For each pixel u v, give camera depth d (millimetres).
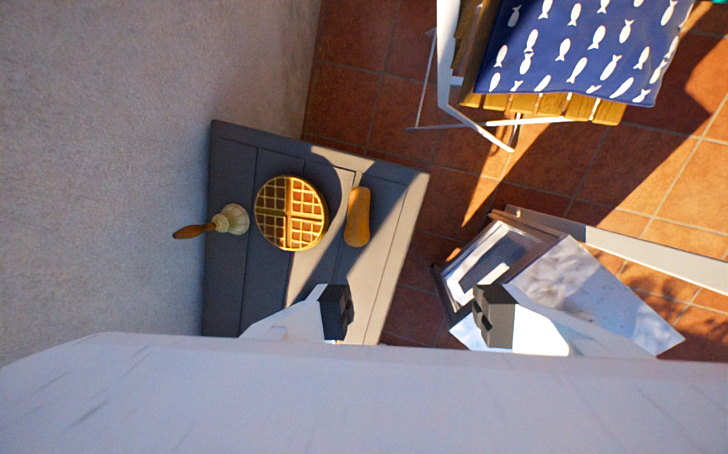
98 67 341
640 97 403
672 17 345
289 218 502
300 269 568
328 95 967
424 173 467
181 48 446
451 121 909
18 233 310
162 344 54
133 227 449
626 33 354
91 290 409
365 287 548
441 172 961
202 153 555
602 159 852
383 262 525
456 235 1012
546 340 65
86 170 359
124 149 400
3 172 285
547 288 555
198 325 706
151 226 482
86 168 359
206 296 646
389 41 882
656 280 915
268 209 503
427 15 841
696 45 736
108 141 376
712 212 831
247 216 553
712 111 767
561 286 548
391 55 892
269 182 486
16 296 323
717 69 740
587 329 57
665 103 783
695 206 836
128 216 435
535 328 67
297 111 939
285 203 491
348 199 504
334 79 948
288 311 78
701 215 839
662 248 379
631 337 547
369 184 488
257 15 605
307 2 805
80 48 319
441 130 923
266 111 747
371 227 510
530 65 399
